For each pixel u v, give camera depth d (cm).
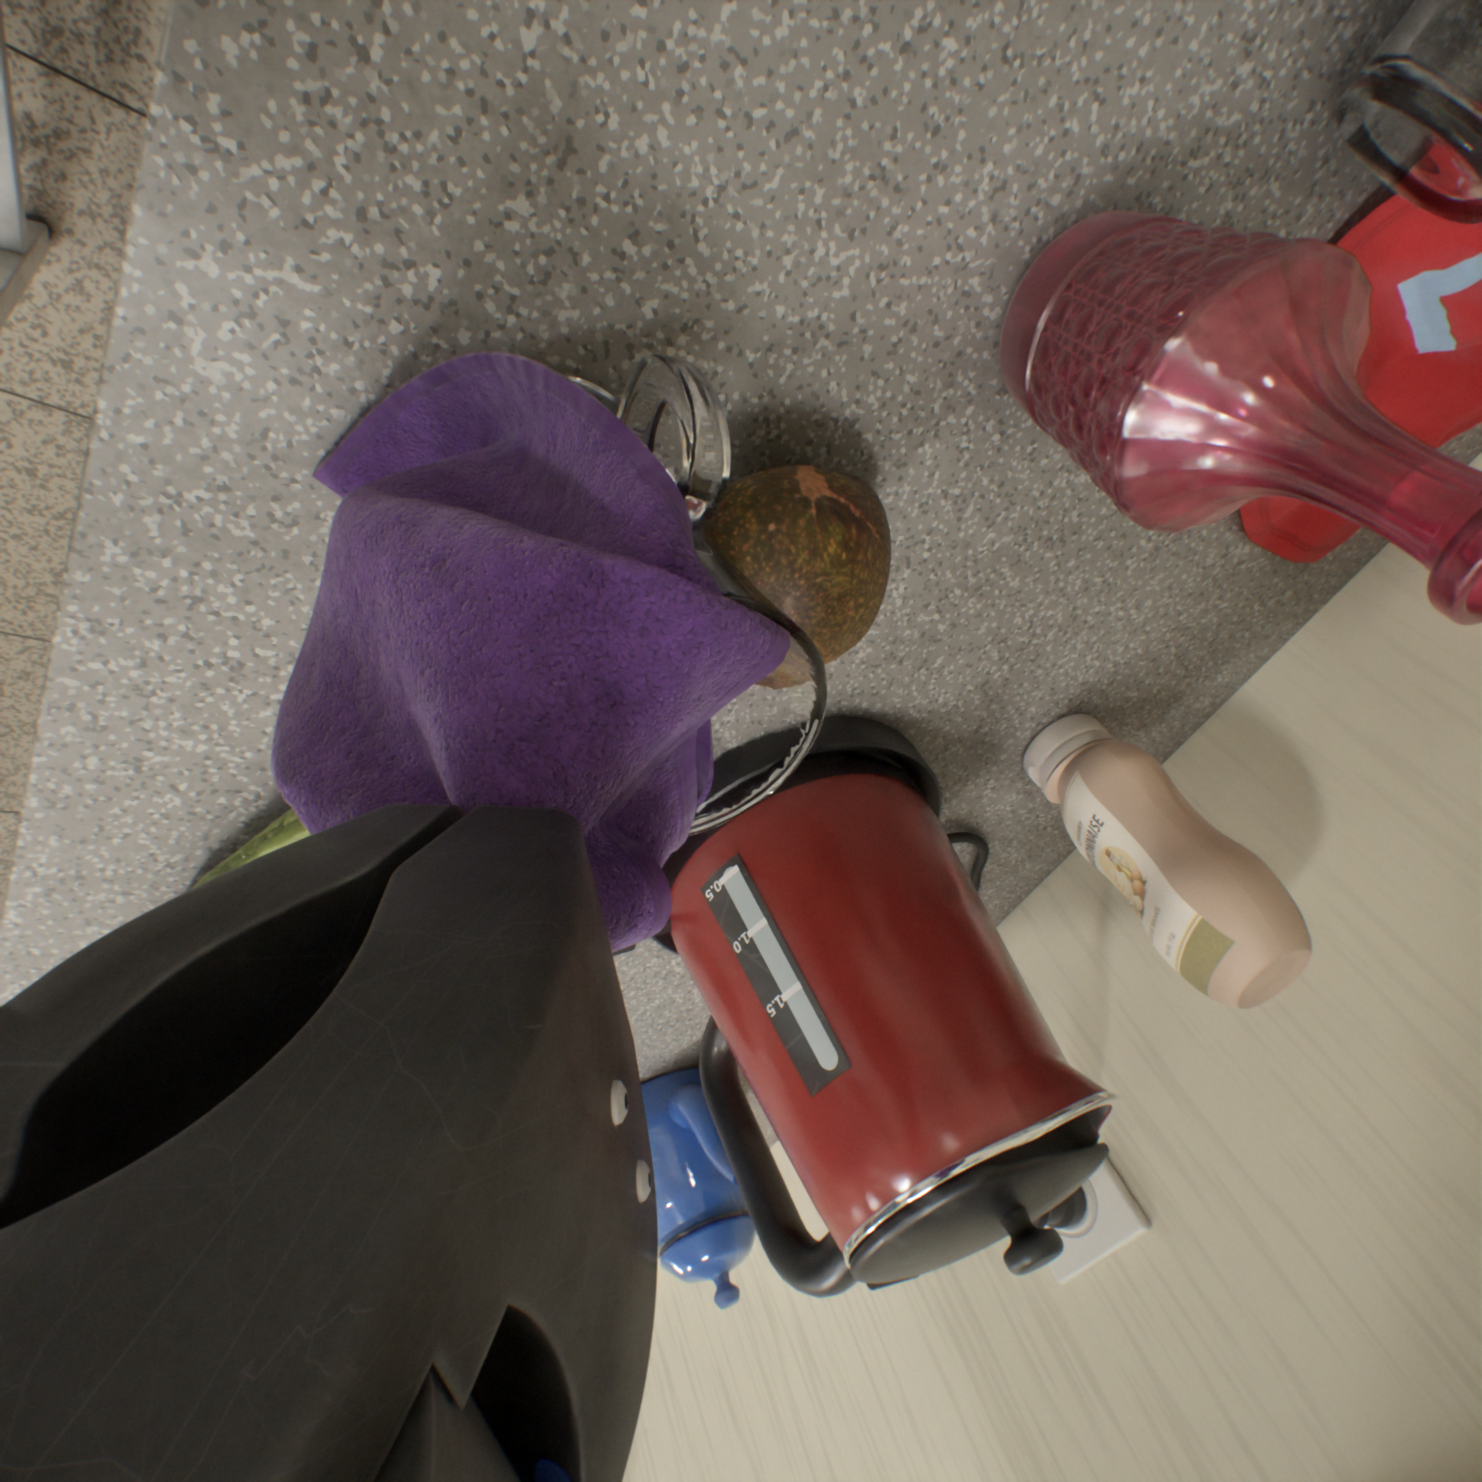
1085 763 47.4
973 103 26.9
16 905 34.0
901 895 38.0
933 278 30.3
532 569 16.3
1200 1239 53.6
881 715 45.6
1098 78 27.7
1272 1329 49.8
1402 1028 47.5
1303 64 29.9
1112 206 30.9
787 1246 42.4
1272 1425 49.0
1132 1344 55.6
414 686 16.8
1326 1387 47.4
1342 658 53.0
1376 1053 48.3
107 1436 6.0
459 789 15.6
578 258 25.8
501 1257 8.4
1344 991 49.9
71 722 29.8
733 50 23.7
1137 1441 54.4
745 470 32.7
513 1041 8.8
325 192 22.6
